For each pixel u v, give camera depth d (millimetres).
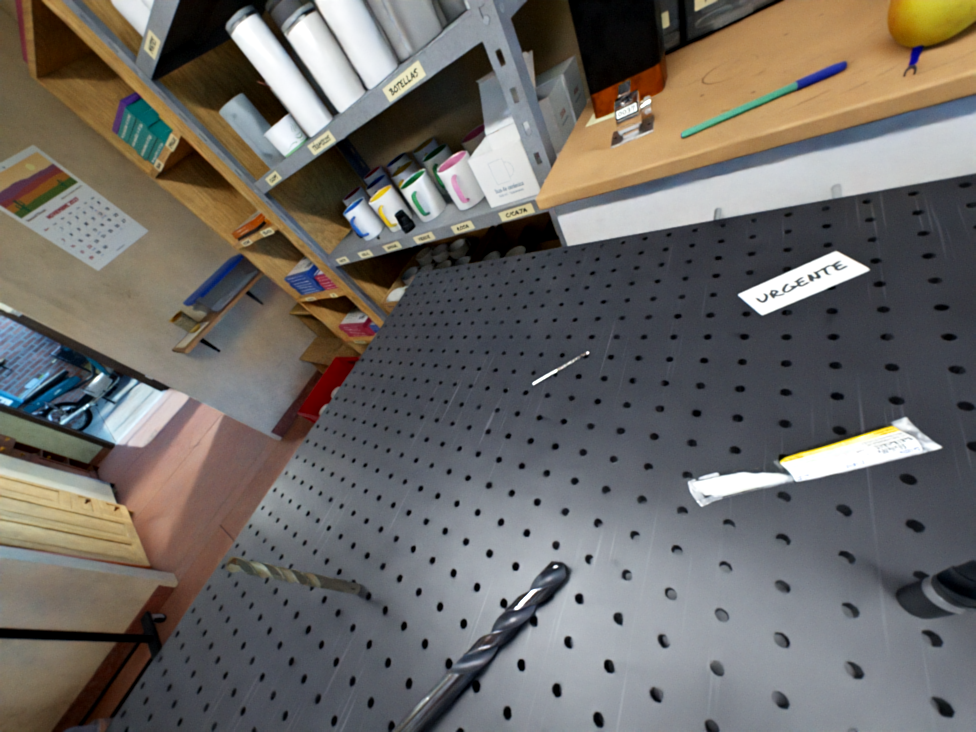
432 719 218
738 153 380
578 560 238
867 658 157
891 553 172
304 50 661
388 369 509
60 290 1527
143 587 1799
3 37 1378
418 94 996
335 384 2162
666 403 273
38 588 1525
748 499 212
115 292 1660
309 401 2032
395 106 1054
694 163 405
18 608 1485
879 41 351
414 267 1375
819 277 270
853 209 292
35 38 849
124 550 2066
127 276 1689
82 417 6615
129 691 1461
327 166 1230
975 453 177
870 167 358
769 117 367
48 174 1483
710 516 216
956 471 177
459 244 1330
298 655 302
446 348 467
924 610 147
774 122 358
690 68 529
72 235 1544
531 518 272
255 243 1429
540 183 630
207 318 1853
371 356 558
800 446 215
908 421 197
